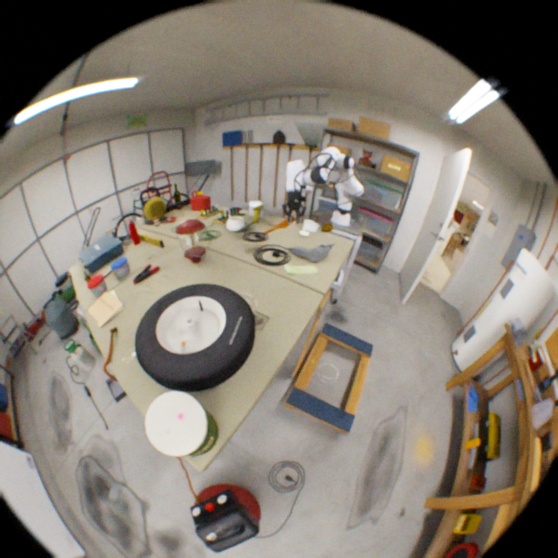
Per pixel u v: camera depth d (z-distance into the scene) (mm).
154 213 1286
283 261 905
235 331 488
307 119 1564
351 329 1596
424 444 841
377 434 966
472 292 1642
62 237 1442
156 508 555
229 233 1129
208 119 2063
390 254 2340
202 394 455
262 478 804
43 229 1048
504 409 495
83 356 1005
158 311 527
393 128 1081
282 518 621
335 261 957
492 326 801
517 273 467
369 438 953
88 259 800
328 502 681
